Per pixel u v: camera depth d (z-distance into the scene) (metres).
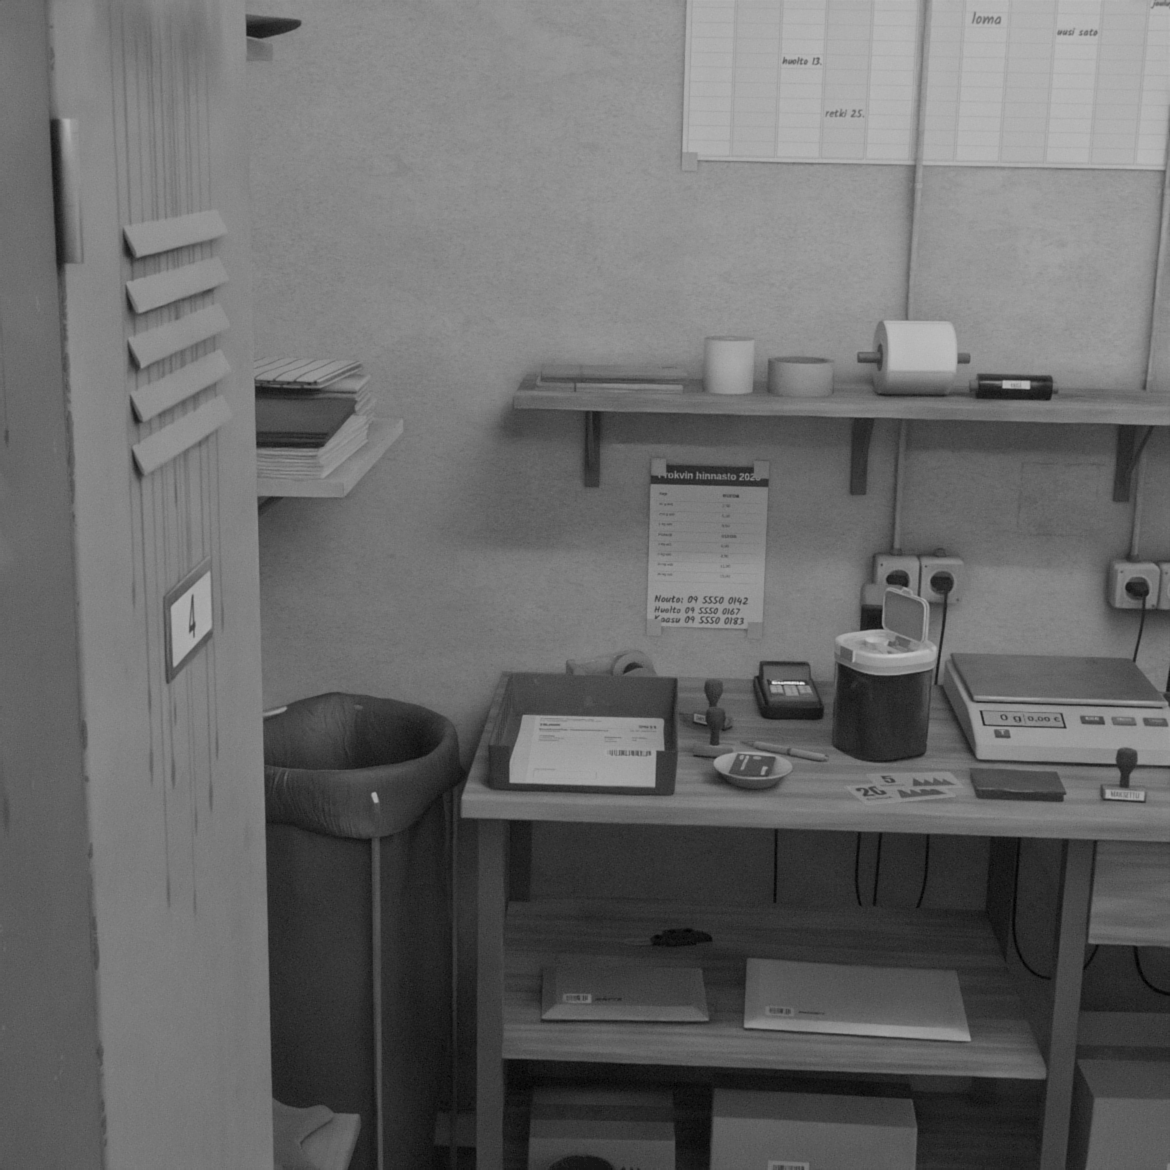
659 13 2.868
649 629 3.099
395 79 2.908
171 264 0.814
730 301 2.968
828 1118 2.777
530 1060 3.302
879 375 2.850
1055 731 2.689
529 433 3.033
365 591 3.109
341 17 2.889
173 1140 0.862
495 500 3.062
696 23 2.866
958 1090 3.280
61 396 0.672
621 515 3.059
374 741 2.937
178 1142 0.871
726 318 2.975
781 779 2.590
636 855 3.201
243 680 0.978
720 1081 2.878
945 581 2.988
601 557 3.077
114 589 0.744
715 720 2.648
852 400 2.794
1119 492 3.008
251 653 0.995
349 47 2.900
